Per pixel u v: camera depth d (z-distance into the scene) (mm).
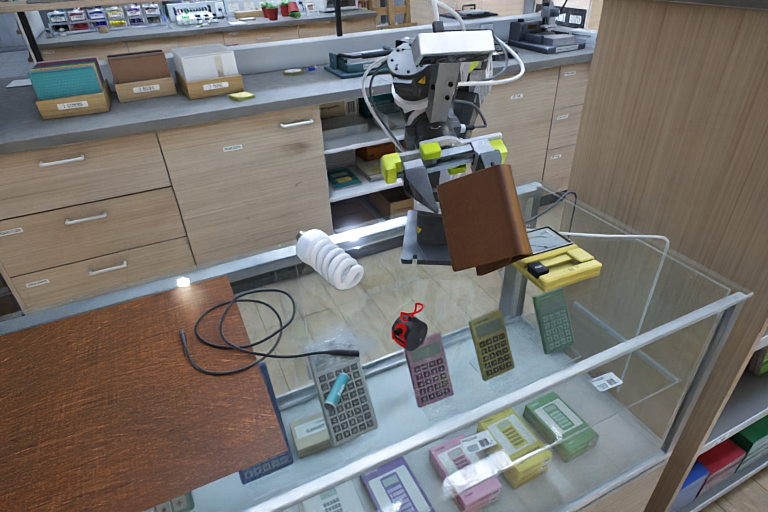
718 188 826
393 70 579
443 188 565
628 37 904
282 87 2074
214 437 539
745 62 738
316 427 974
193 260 2093
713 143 813
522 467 859
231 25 3808
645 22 866
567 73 2487
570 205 1156
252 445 528
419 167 579
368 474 890
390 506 838
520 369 1126
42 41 3430
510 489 882
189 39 3713
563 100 2565
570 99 2583
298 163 2085
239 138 1924
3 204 1681
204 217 2020
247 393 590
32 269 1826
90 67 1787
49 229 1784
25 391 605
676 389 1016
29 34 1925
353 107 2450
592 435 930
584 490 875
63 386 610
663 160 905
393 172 590
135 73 1957
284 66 2362
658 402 1070
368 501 872
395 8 4637
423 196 569
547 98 2511
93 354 657
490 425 936
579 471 907
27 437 547
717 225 844
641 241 998
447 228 555
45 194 1723
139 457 521
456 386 1089
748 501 1408
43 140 1624
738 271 832
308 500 803
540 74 2416
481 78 834
